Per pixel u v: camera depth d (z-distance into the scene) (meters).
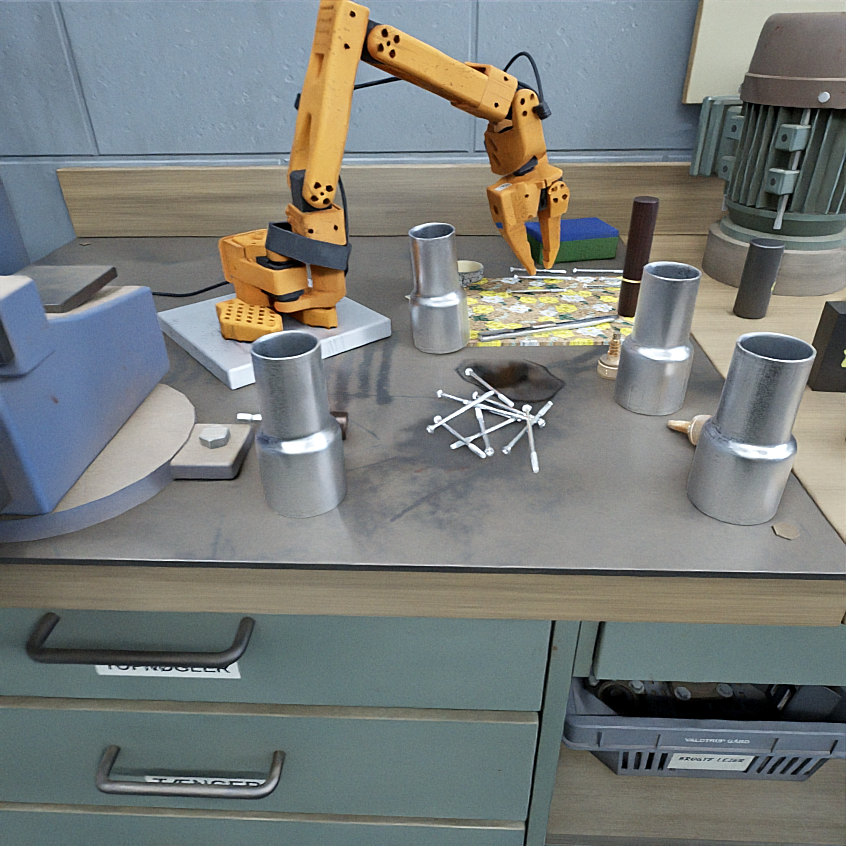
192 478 0.415
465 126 0.819
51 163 0.866
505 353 0.564
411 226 0.868
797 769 0.945
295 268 0.536
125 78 0.807
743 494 0.358
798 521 0.371
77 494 0.373
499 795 0.550
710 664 0.449
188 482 0.412
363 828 0.589
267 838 0.607
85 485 0.377
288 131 0.832
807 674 0.450
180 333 0.571
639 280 0.596
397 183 0.839
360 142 0.835
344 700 0.489
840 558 0.345
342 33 0.456
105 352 0.404
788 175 0.615
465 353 0.565
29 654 0.422
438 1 0.750
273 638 0.454
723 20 0.712
